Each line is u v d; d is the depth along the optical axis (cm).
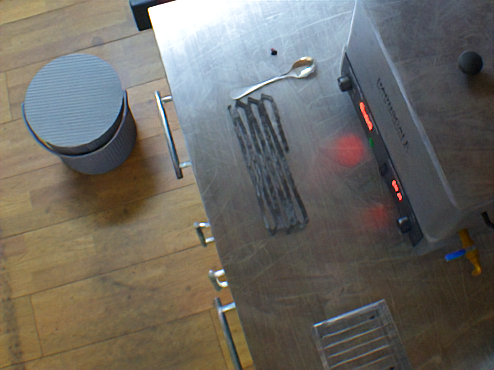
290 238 99.1
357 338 91.6
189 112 109.2
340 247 98.6
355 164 105.5
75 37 216.9
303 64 114.1
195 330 171.5
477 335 92.0
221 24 118.0
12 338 167.2
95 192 190.4
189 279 178.7
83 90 177.7
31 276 176.5
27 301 172.8
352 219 100.9
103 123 173.2
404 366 89.6
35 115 173.4
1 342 166.4
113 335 169.6
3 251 179.7
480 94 83.6
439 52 86.6
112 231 184.7
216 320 173.2
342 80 105.7
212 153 105.7
